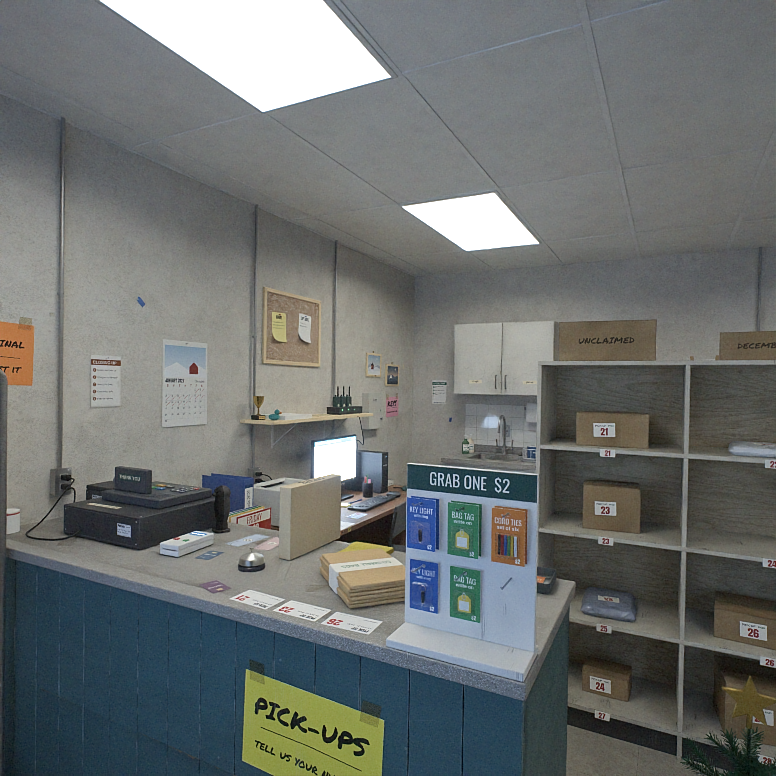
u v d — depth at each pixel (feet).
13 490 7.022
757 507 8.050
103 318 8.089
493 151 8.264
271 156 8.579
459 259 15.368
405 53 5.856
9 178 6.906
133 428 8.580
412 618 4.188
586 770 7.181
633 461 8.812
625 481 8.867
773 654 7.004
